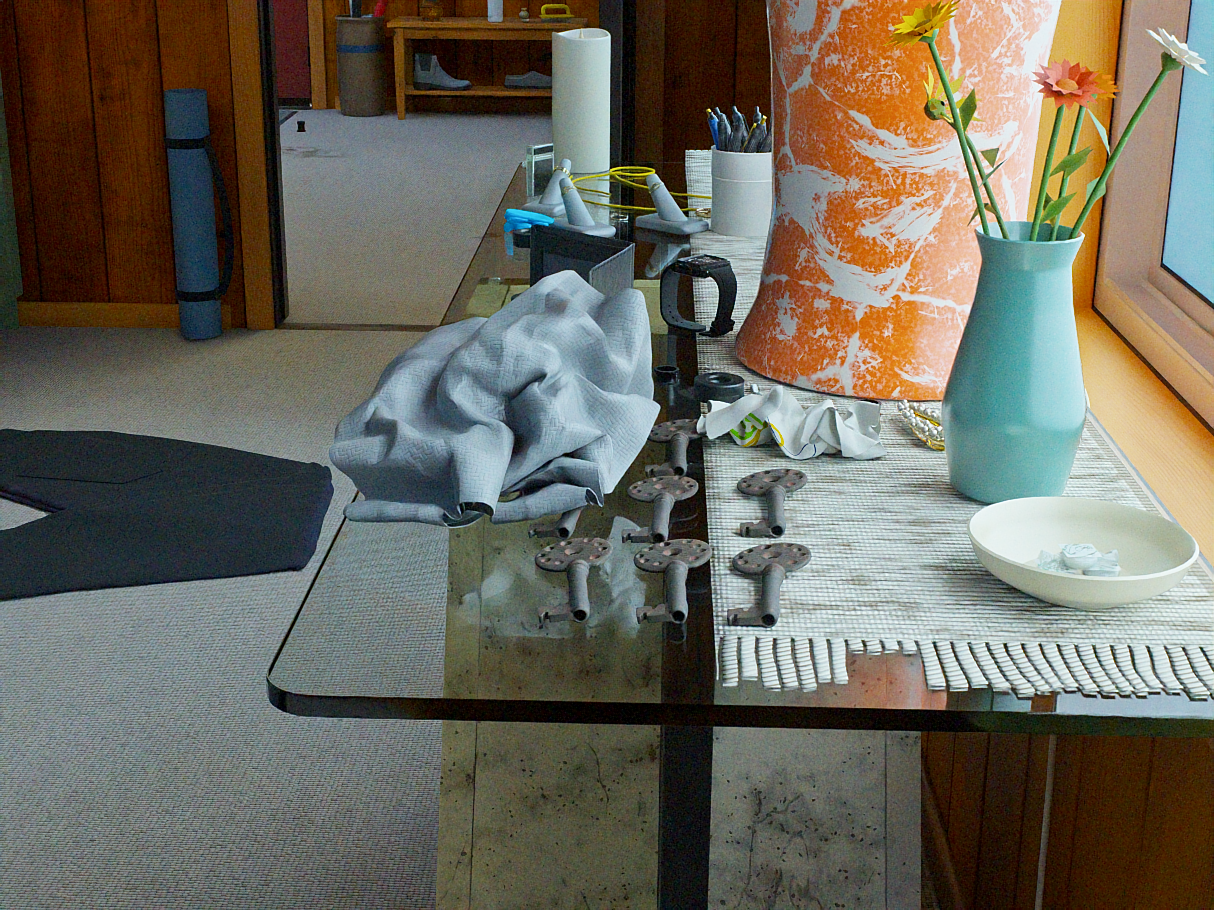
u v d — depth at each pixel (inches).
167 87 169.41
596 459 41.79
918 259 50.40
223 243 174.17
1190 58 38.80
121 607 110.39
